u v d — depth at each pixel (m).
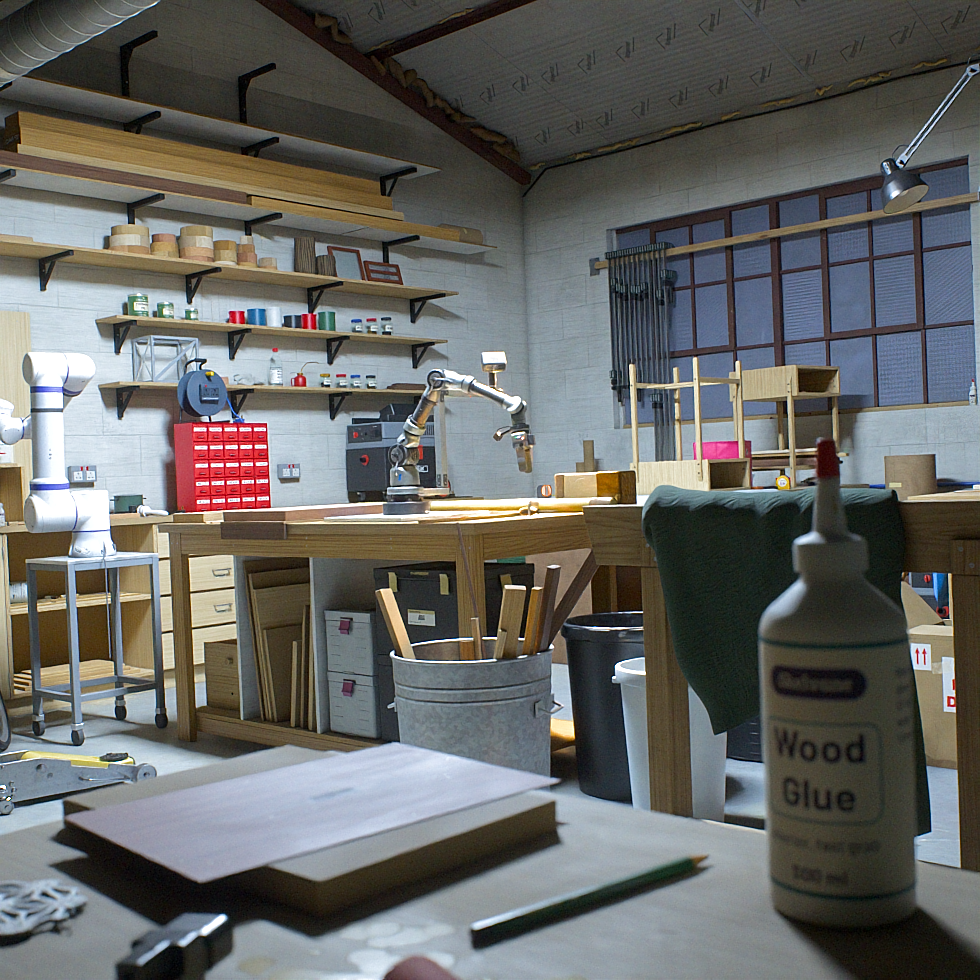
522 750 3.238
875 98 7.240
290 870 0.605
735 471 6.551
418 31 7.594
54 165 6.009
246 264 7.048
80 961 0.544
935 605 6.098
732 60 7.340
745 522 2.108
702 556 2.153
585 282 8.770
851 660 0.540
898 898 0.547
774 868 0.568
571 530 4.191
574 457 8.906
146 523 6.166
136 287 6.700
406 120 8.257
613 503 4.214
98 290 6.528
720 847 0.670
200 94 7.031
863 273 7.442
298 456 7.518
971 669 1.872
